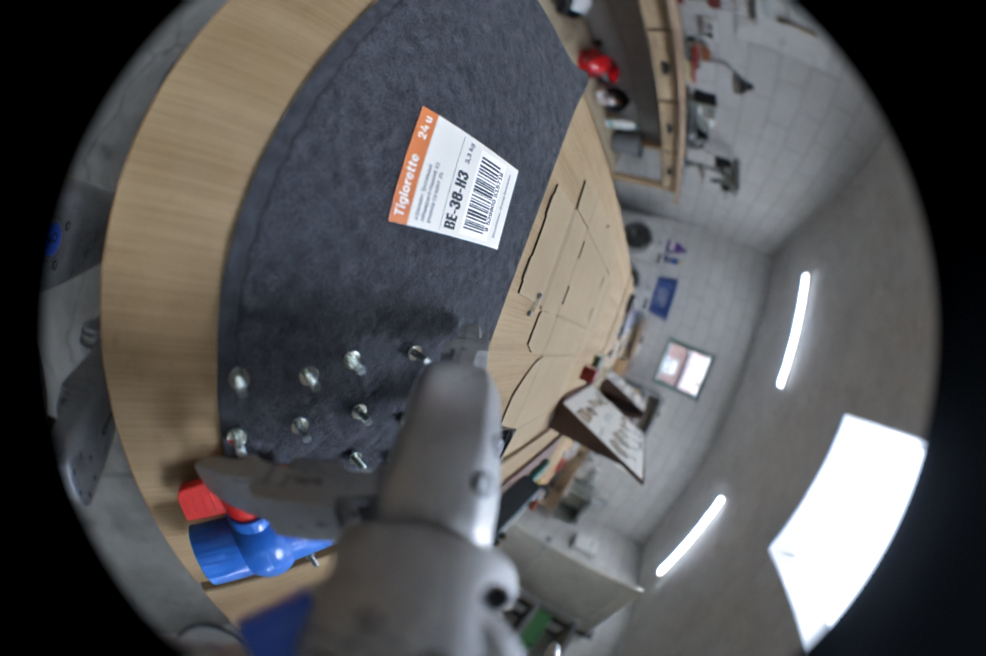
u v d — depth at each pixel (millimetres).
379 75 92
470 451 79
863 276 535
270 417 117
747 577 690
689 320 3066
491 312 266
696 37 611
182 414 72
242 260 85
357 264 137
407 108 115
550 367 500
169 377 65
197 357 78
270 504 60
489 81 145
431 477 71
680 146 1222
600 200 424
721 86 863
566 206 317
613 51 1095
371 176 121
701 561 1340
